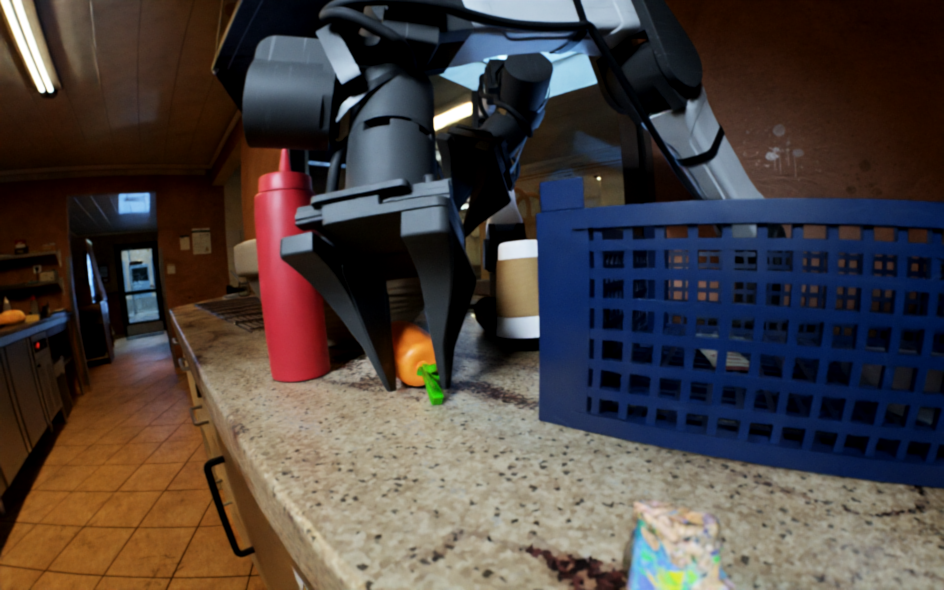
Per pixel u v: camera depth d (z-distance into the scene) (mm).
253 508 432
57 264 2419
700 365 248
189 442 1896
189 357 430
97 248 5694
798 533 80
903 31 217
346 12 155
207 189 3489
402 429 190
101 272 5806
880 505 75
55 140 1819
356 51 189
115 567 853
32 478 1218
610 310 277
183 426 2120
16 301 2133
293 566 312
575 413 175
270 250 257
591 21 235
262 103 168
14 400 1174
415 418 204
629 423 157
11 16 604
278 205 252
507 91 376
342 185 2562
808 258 282
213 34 1386
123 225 5512
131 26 1096
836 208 90
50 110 1439
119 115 1867
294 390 258
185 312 1021
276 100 170
